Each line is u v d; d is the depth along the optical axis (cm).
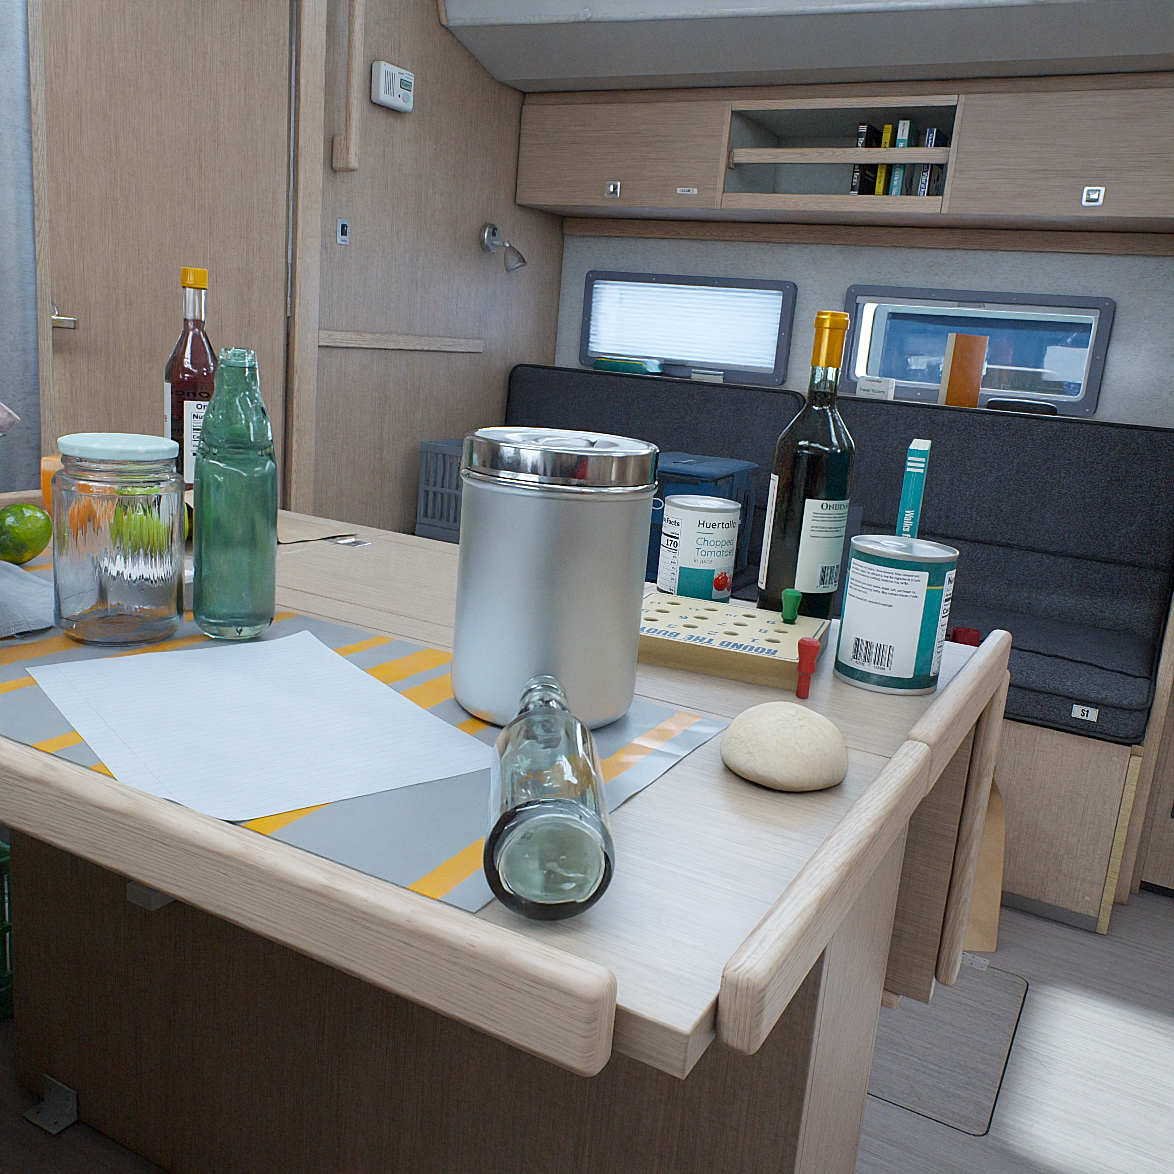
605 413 292.4
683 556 107.1
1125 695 192.1
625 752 71.4
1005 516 247.3
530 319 312.8
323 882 49.5
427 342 271.7
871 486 260.8
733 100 264.2
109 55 226.2
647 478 71.9
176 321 235.5
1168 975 188.4
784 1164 88.3
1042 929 199.9
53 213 234.8
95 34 225.7
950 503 252.8
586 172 284.1
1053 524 242.9
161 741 67.0
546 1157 100.1
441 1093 105.2
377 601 104.0
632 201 279.2
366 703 76.2
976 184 240.3
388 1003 106.7
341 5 228.5
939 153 245.8
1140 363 255.1
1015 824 204.1
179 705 73.0
